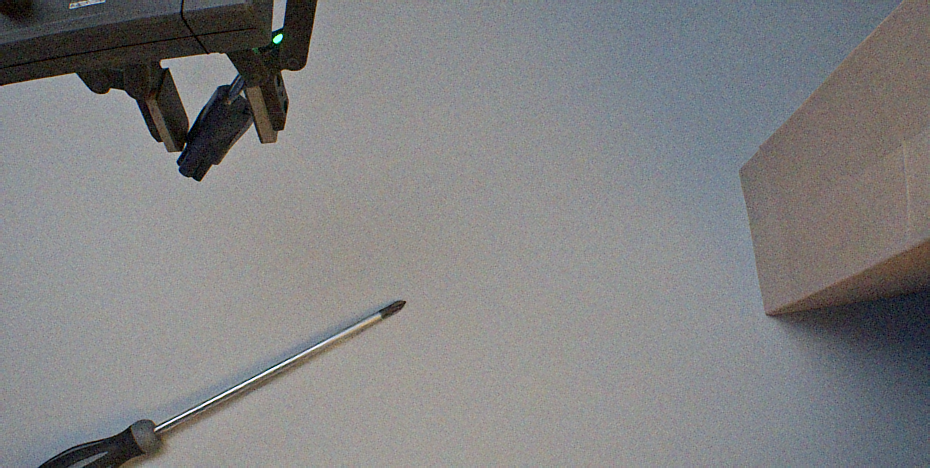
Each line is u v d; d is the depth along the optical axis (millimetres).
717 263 563
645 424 532
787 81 603
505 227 565
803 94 600
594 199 572
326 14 604
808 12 621
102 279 544
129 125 576
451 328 545
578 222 567
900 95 357
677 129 588
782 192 513
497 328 546
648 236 566
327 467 517
